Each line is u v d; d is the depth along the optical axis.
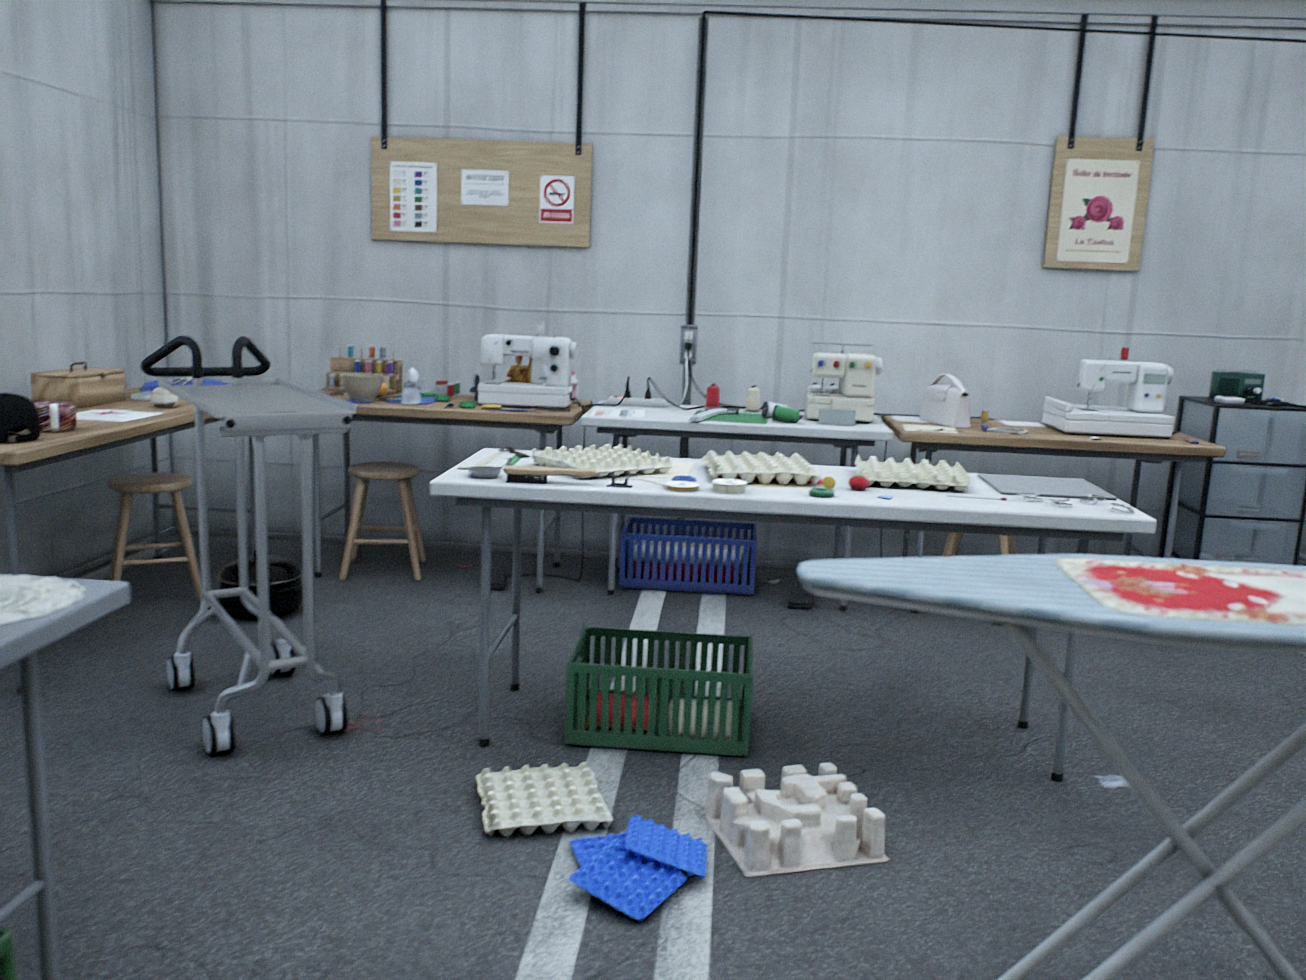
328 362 5.137
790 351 4.962
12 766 2.813
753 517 2.836
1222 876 1.494
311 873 2.370
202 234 5.072
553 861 2.459
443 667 3.650
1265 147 4.657
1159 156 4.694
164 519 5.271
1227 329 4.800
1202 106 4.644
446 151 4.904
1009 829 2.692
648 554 4.633
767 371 4.986
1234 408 4.346
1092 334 4.854
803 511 2.782
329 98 4.916
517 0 4.774
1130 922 2.308
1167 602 1.423
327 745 3.013
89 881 2.305
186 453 5.272
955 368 4.920
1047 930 2.267
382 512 5.251
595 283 4.974
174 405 4.164
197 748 2.962
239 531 3.445
